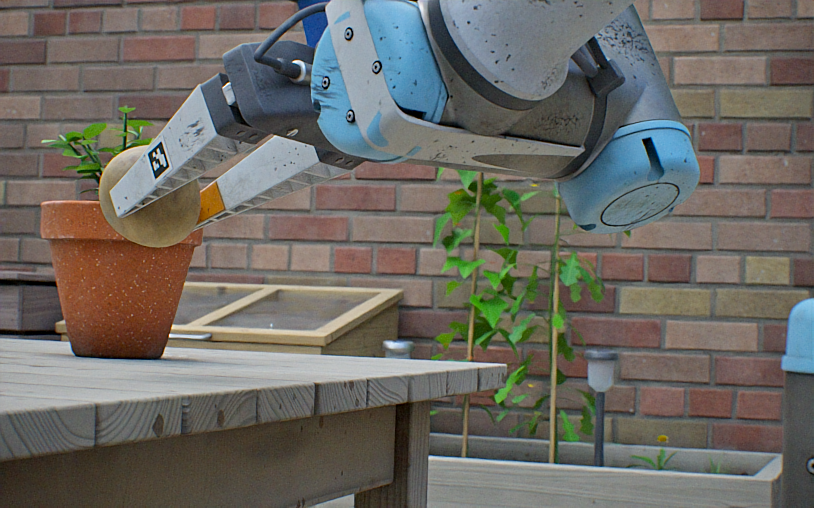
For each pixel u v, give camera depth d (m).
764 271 3.627
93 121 4.219
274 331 3.446
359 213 3.960
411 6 0.633
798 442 0.440
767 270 3.625
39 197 4.255
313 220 3.993
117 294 1.030
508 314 3.824
